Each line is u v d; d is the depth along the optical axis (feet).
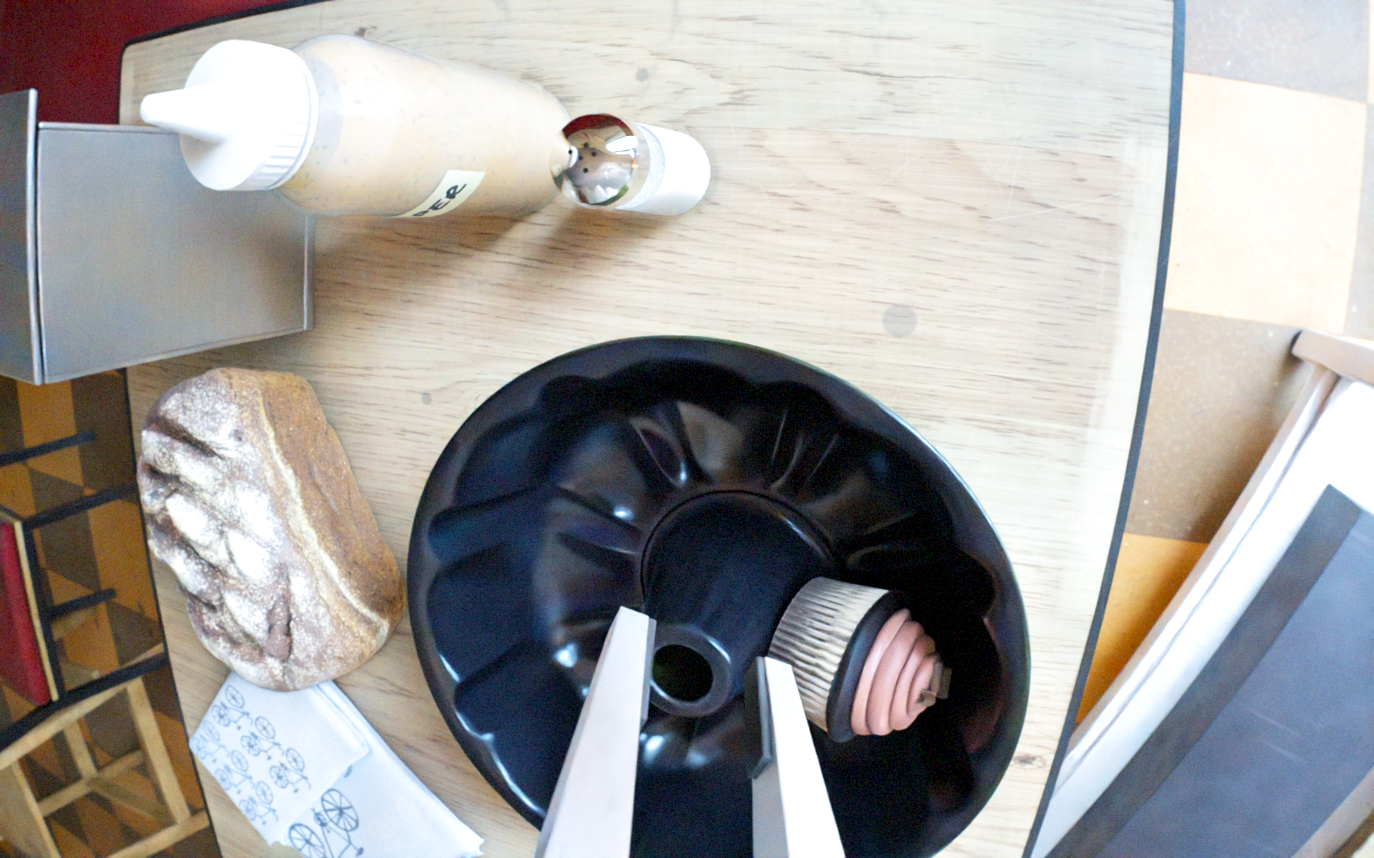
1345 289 2.814
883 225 1.054
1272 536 2.685
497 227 1.228
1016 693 0.860
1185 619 2.893
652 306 1.178
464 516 1.121
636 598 1.274
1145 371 0.984
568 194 0.892
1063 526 1.061
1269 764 2.533
